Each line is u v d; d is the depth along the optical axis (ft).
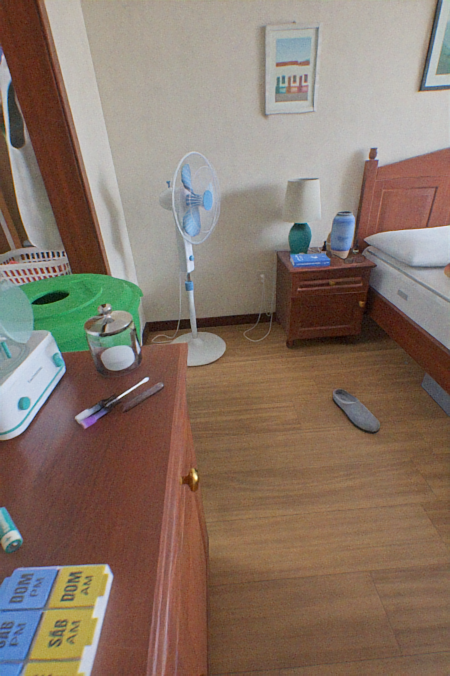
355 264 5.676
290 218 5.846
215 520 3.685
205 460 4.407
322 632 2.780
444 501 3.706
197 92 5.389
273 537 3.486
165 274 6.997
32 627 0.775
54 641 0.750
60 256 6.483
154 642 0.804
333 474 4.100
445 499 3.726
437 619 2.804
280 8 4.907
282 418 4.992
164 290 7.187
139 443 1.359
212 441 4.686
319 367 6.057
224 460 4.388
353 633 2.761
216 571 3.238
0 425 1.355
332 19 5.003
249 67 5.255
